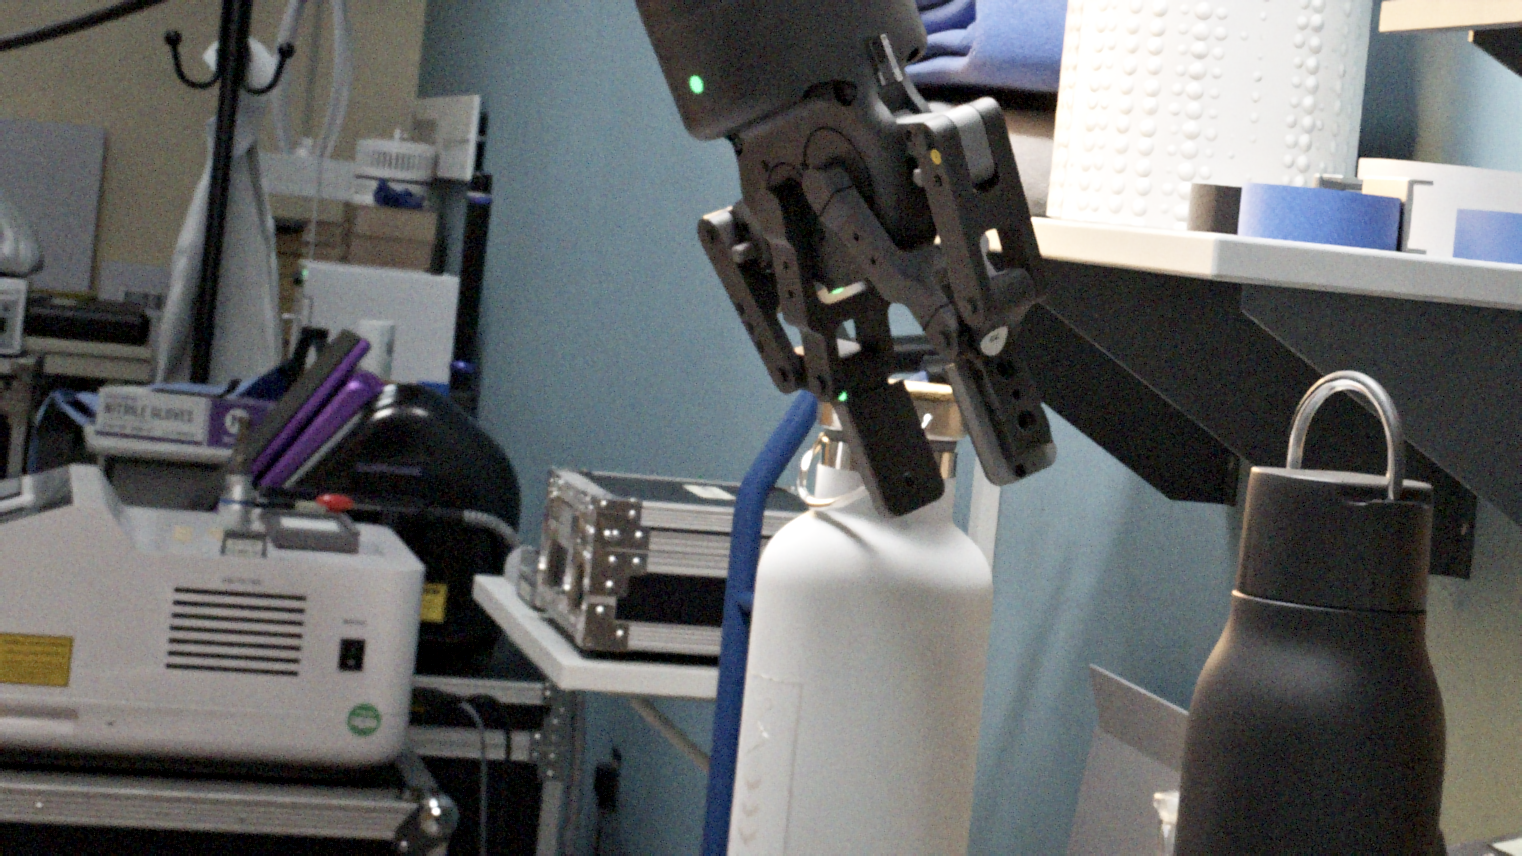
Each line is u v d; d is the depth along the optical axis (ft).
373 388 15.873
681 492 11.397
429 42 28.093
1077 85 7.178
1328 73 7.136
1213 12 7.041
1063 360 8.783
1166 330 7.283
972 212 3.576
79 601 12.728
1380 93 8.171
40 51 27.857
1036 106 8.410
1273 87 7.066
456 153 24.641
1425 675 3.417
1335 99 7.158
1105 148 7.100
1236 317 7.324
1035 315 8.762
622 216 18.286
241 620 12.949
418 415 15.821
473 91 24.982
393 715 13.060
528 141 21.992
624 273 18.048
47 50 27.871
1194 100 7.039
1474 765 7.281
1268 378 7.345
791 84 3.626
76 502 12.798
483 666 16.205
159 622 12.804
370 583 13.001
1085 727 9.842
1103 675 9.213
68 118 27.922
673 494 11.290
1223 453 8.900
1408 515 3.402
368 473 15.758
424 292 22.851
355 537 13.376
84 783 12.662
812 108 3.683
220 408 18.040
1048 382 8.774
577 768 15.832
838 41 3.636
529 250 21.464
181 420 18.053
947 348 3.642
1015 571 10.667
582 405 18.918
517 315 21.682
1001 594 10.788
